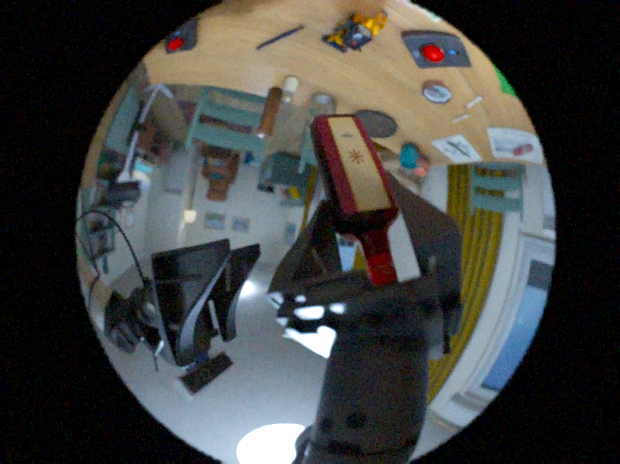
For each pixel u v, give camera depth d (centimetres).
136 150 166.7
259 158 81.6
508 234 81.4
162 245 321.5
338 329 7.9
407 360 6.3
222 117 69.7
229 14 15.5
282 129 236.5
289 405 107.8
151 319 14.3
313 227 12.8
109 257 154.4
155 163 279.0
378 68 32.9
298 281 9.4
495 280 86.8
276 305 10.8
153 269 11.8
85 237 73.2
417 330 6.5
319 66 36.6
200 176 432.7
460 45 12.4
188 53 25.5
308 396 121.3
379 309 6.8
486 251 88.9
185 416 58.7
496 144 38.3
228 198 474.2
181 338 11.2
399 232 180.9
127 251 221.1
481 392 59.6
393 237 187.4
